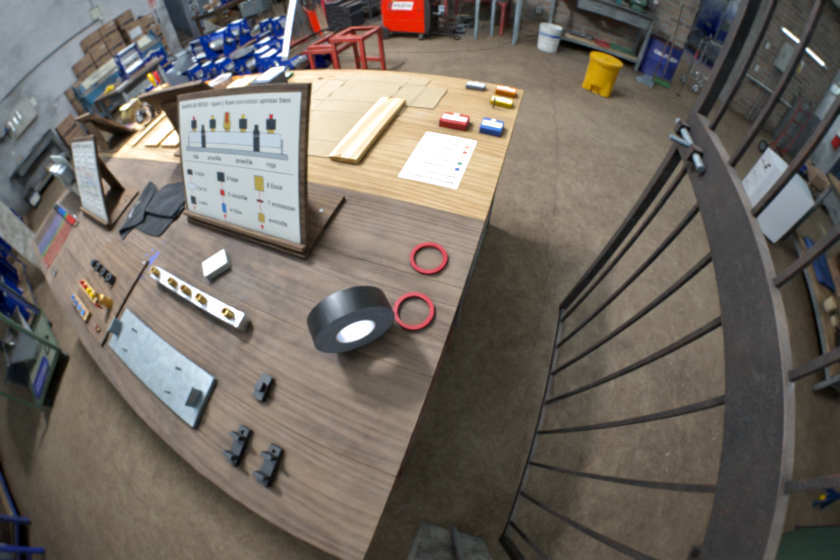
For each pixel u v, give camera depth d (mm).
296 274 590
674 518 824
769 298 224
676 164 557
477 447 1090
